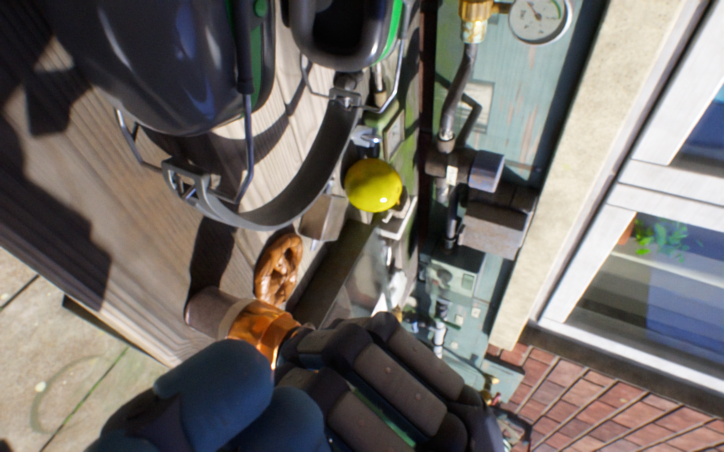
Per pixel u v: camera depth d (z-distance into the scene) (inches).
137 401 2.43
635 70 19.14
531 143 25.61
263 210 12.27
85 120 8.09
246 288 15.06
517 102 23.96
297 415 2.93
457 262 34.08
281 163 14.72
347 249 20.65
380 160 19.29
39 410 45.23
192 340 13.12
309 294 19.40
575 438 61.85
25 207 7.58
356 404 4.86
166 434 2.25
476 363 55.40
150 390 2.56
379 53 11.55
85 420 51.23
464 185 31.08
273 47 7.19
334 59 11.91
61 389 46.93
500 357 52.33
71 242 8.57
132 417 2.29
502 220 27.25
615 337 42.25
